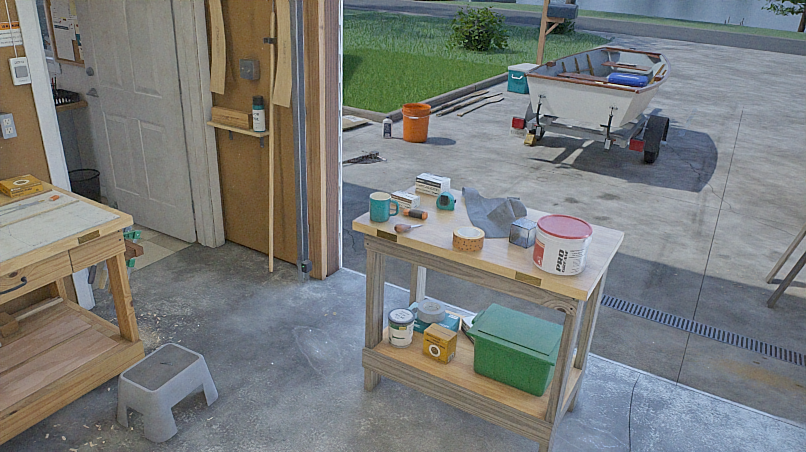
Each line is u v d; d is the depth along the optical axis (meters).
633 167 5.797
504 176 5.375
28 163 2.654
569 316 1.967
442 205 2.381
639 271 3.792
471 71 10.374
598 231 2.261
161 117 3.576
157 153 3.719
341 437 2.373
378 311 2.496
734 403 2.642
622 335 3.117
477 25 12.458
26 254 2.020
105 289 3.316
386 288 3.468
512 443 2.380
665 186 5.325
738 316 3.332
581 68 6.813
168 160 3.698
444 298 3.392
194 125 3.521
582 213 4.649
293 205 3.480
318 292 3.394
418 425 2.454
